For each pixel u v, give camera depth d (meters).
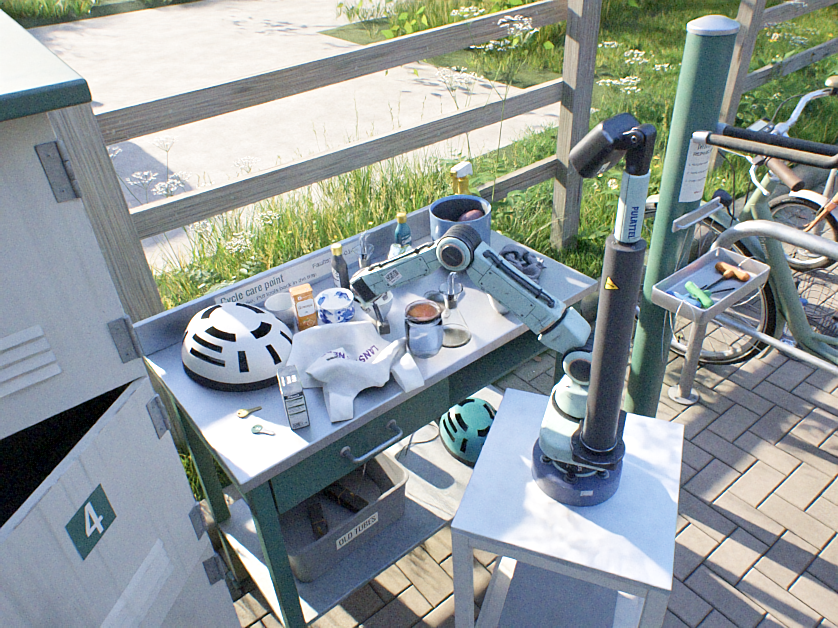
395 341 1.451
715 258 1.827
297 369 1.412
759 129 1.860
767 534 2.037
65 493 0.879
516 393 1.493
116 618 1.009
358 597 1.935
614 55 6.206
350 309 1.558
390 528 1.786
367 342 1.469
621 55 6.238
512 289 1.101
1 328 0.862
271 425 1.313
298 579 1.676
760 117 4.317
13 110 0.719
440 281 1.717
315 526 1.756
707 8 7.418
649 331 1.869
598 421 1.040
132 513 1.022
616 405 1.022
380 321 1.356
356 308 1.636
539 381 2.665
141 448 1.028
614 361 0.967
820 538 2.018
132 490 1.016
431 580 1.967
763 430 2.388
